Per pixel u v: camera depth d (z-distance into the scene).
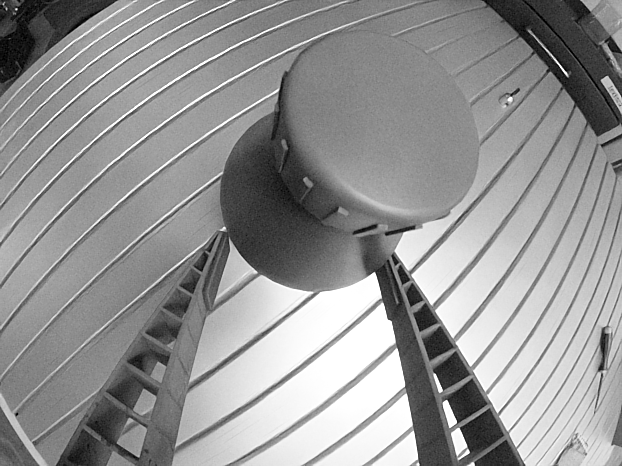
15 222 0.272
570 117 0.423
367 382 0.286
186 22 0.355
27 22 1.141
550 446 0.284
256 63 0.347
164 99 0.325
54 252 0.273
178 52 0.346
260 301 0.292
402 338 0.080
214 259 0.094
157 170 0.307
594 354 0.324
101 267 0.279
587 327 0.329
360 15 0.388
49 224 0.281
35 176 0.286
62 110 0.311
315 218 0.055
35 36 1.122
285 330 0.289
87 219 0.287
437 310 0.308
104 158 0.302
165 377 0.054
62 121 0.305
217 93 0.346
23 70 1.064
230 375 0.274
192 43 0.349
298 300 0.308
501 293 0.321
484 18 0.441
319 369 0.284
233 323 0.285
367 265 0.074
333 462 0.262
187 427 0.255
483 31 0.427
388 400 0.294
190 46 0.352
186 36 0.348
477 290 0.318
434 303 0.322
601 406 0.302
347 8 0.389
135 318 0.273
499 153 0.362
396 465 0.266
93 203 0.291
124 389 0.054
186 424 0.256
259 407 0.270
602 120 0.425
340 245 0.060
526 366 0.305
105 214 0.291
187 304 0.081
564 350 0.316
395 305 0.085
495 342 0.309
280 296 0.295
